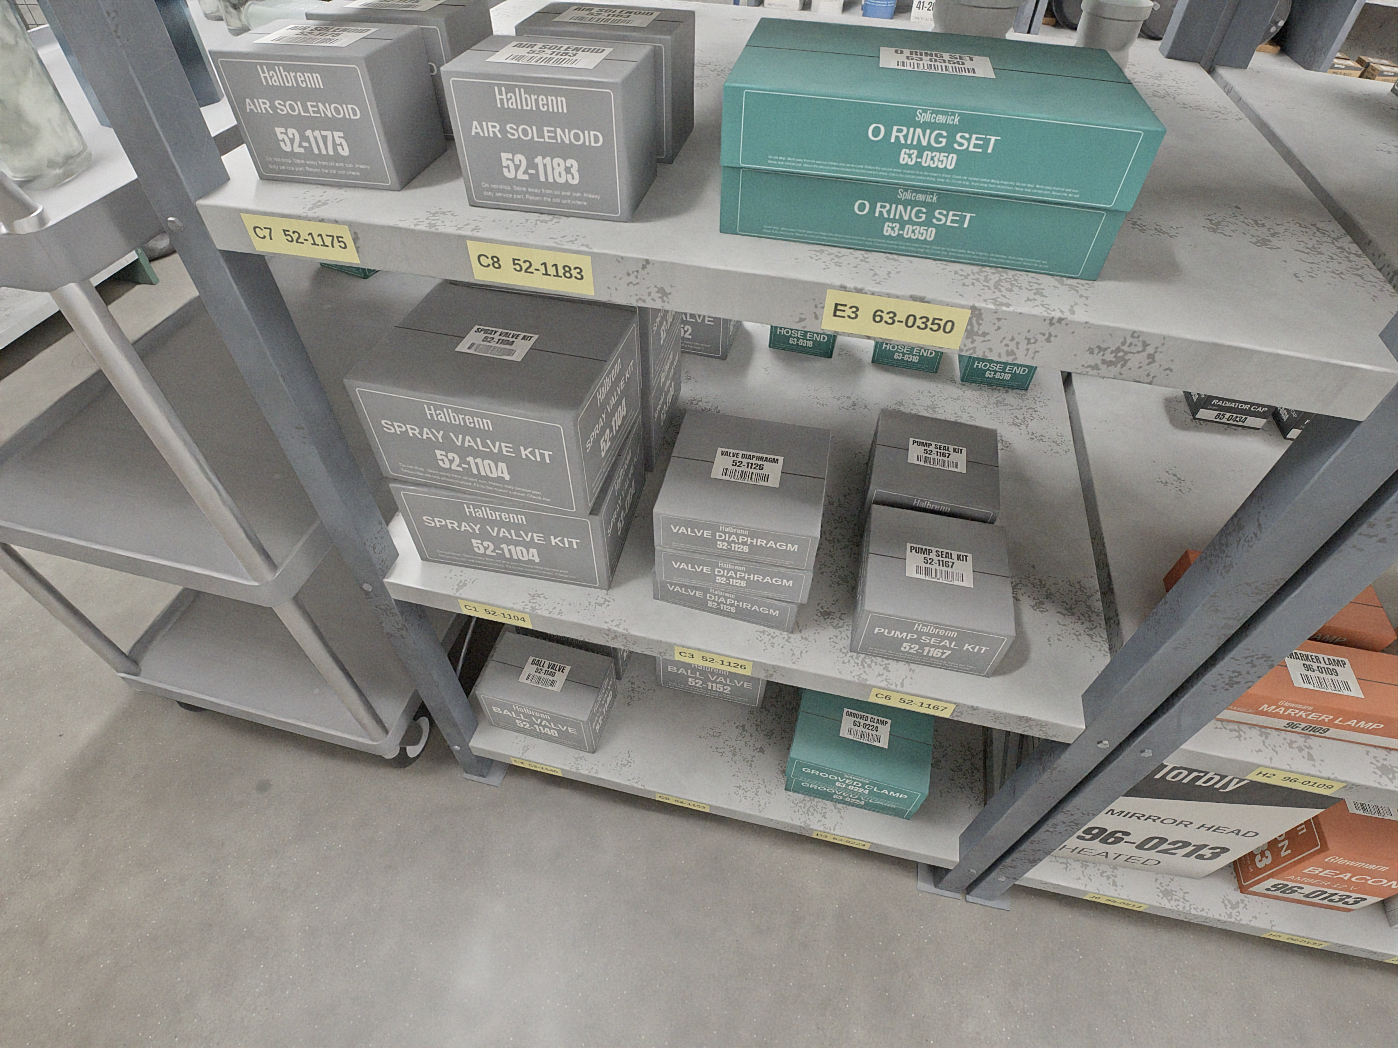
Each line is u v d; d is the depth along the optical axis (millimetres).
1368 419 353
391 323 1013
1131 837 827
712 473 625
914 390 935
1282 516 409
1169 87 630
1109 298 368
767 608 657
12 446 805
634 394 686
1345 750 605
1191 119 571
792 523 588
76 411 869
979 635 605
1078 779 681
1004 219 365
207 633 1064
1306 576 440
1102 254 368
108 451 822
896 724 898
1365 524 399
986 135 334
